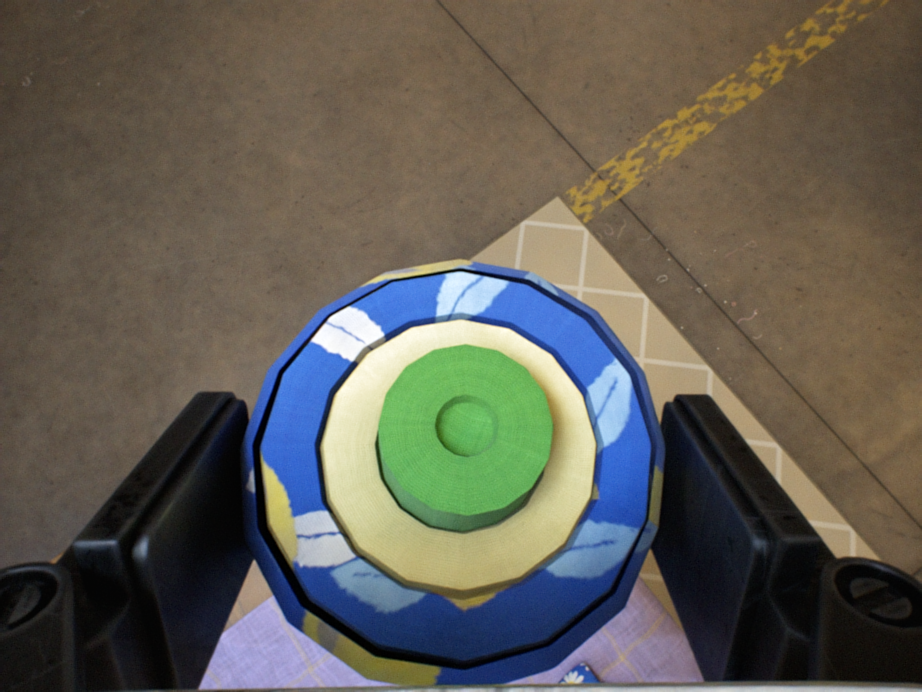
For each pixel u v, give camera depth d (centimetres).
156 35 156.2
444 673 8.9
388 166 143.9
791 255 134.1
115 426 131.5
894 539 119.0
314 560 9.2
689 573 9.7
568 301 11.2
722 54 147.4
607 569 9.5
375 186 142.8
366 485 9.6
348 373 10.4
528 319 10.9
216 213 142.9
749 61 146.6
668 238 136.4
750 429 124.8
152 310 137.7
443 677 8.9
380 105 148.1
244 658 48.0
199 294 138.1
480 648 9.0
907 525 119.5
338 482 9.6
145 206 144.2
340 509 9.5
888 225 134.8
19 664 5.8
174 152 147.5
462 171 142.8
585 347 10.8
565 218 138.1
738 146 141.2
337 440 9.8
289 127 147.8
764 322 130.7
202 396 10.2
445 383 9.1
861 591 7.0
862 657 6.1
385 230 139.9
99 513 7.4
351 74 150.7
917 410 124.8
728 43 148.1
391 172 143.5
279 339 134.6
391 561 9.3
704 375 128.0
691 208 137.9
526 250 136.6
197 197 144.2
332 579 9.1
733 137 141.8
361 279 137.2
